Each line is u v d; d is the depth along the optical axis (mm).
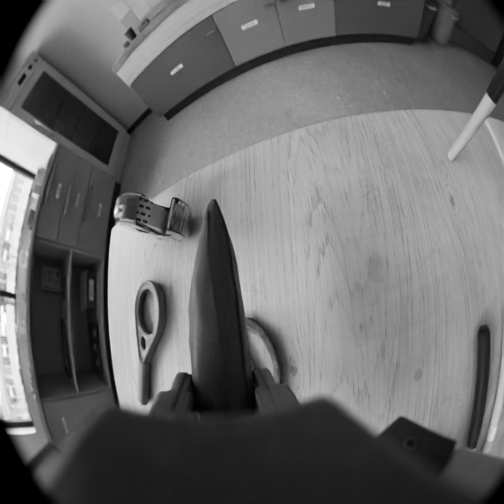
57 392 423
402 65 719
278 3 616
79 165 863
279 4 622
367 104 758
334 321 127
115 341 209
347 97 801
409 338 105
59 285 820
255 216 163
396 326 111
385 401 101
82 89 784
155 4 578
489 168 85
